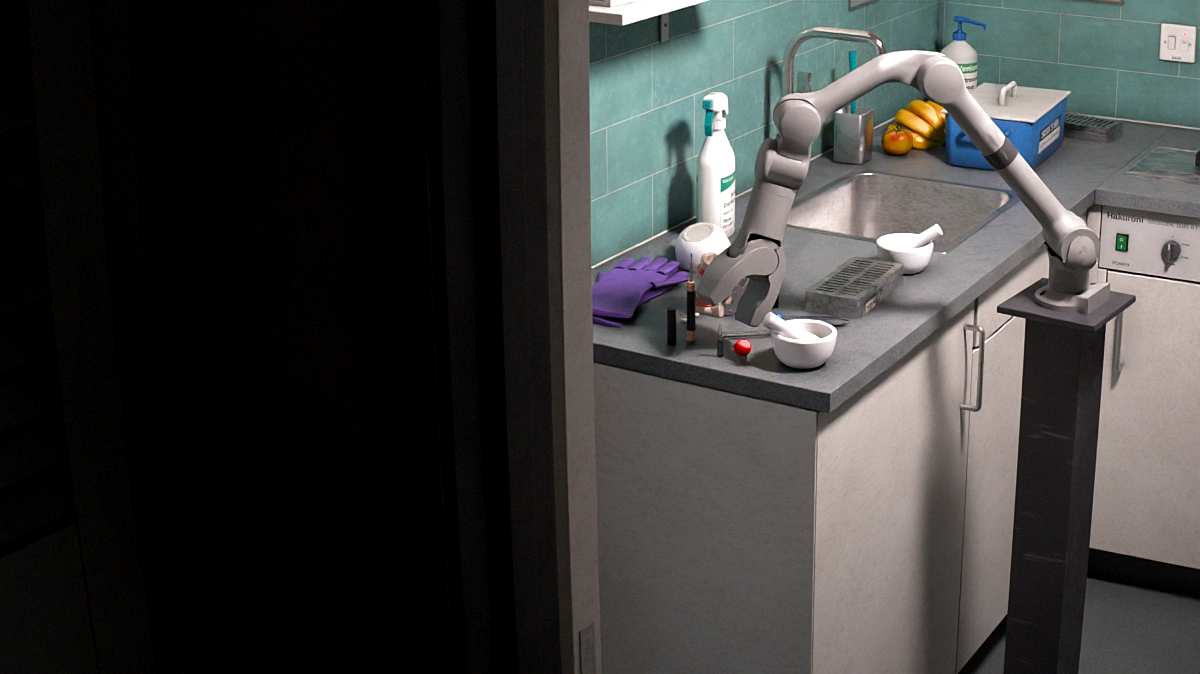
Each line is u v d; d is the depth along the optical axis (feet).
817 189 11.755
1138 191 11.808
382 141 4.016
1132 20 13.654
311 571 4.425
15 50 3.824
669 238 10.654
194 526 4.620
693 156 11.010
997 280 10.270
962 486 10.299
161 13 4.361
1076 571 9.444
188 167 4.397
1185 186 11.935
